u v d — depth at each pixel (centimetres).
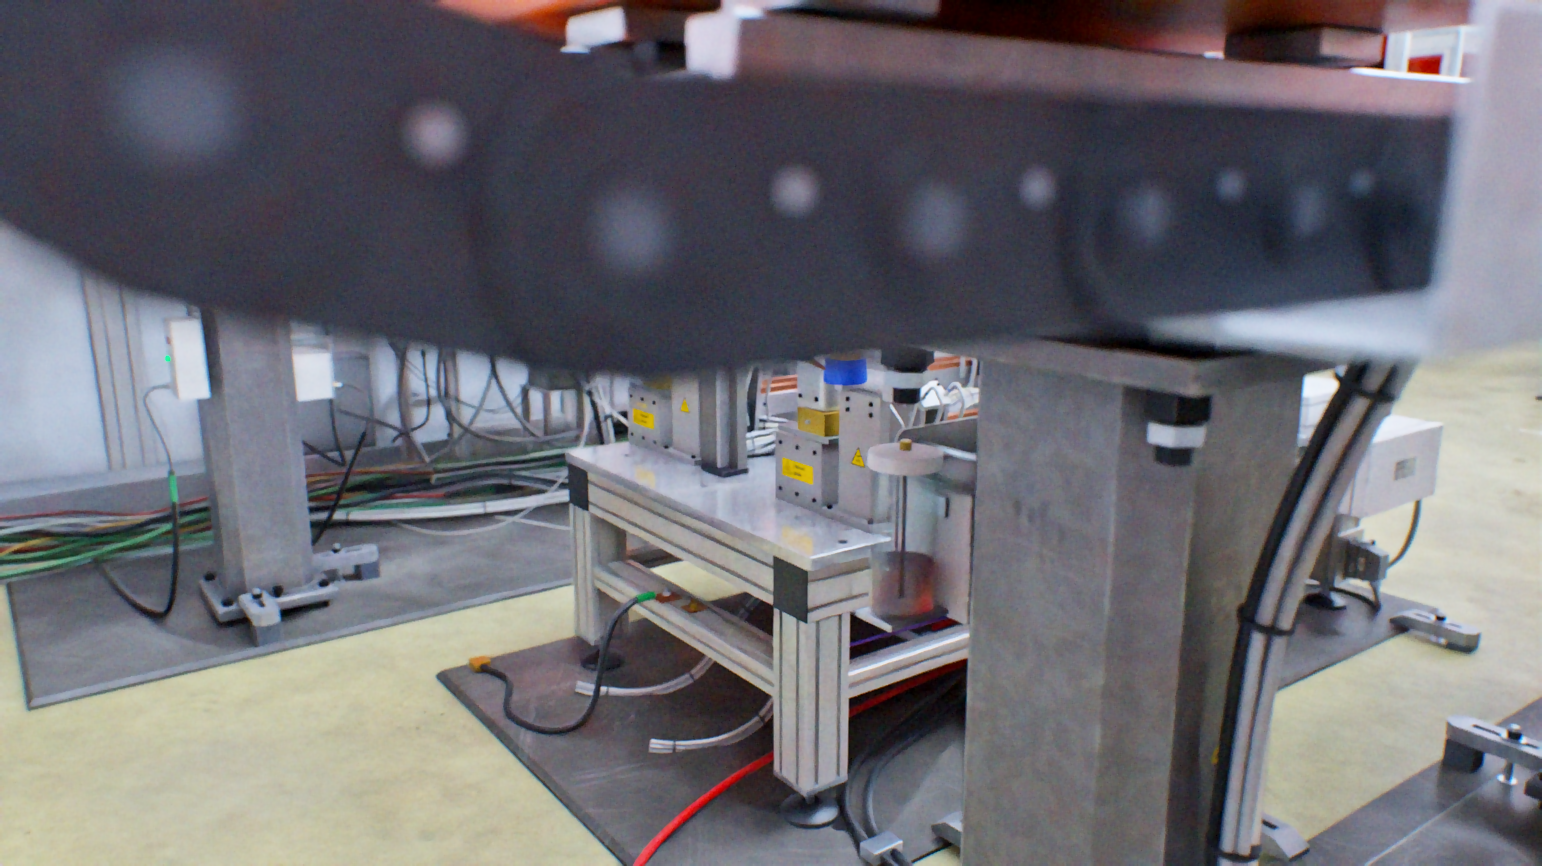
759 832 204.0
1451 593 326.9
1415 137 33.8
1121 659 87.7
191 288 15.2
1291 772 228.7
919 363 96.0
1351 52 75.6
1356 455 77.3
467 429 428.2
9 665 280.7
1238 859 89.5
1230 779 88.7
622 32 62.9
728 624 229.4
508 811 214.7
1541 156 26.7
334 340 16.6
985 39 58.0
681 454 256.7
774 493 230.2
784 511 217.7
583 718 237.7
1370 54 77.0
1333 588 323.2
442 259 17.4
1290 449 91.0
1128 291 27.1
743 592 321.9
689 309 19.9
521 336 18.4
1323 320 29.8
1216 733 92.2
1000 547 95.3
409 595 320.3
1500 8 24.2
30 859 201.1
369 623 300.6
